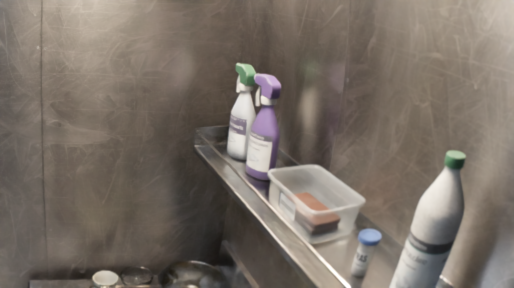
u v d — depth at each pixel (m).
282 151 1.210
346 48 0.929
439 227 0.471
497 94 0.491
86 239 1.526
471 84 0.554
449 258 0.545
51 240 1.508
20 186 1.458
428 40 0.666
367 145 0.841
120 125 1.473
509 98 0.463
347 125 0.918
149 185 1.526
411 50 0.715
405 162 0.715
